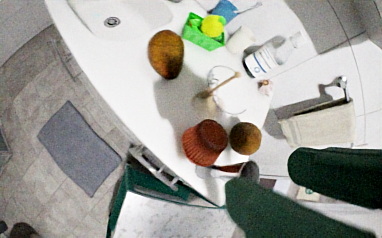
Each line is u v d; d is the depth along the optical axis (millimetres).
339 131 266
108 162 829
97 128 856
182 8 350
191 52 313
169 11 333
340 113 242
